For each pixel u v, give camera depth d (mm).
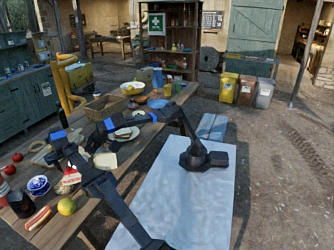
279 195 1750
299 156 2249
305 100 3830
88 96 3874
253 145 2455
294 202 1668
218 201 903
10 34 2473
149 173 1066
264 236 1404
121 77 4979
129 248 702
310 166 2088
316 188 1797
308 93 4214
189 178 1036
